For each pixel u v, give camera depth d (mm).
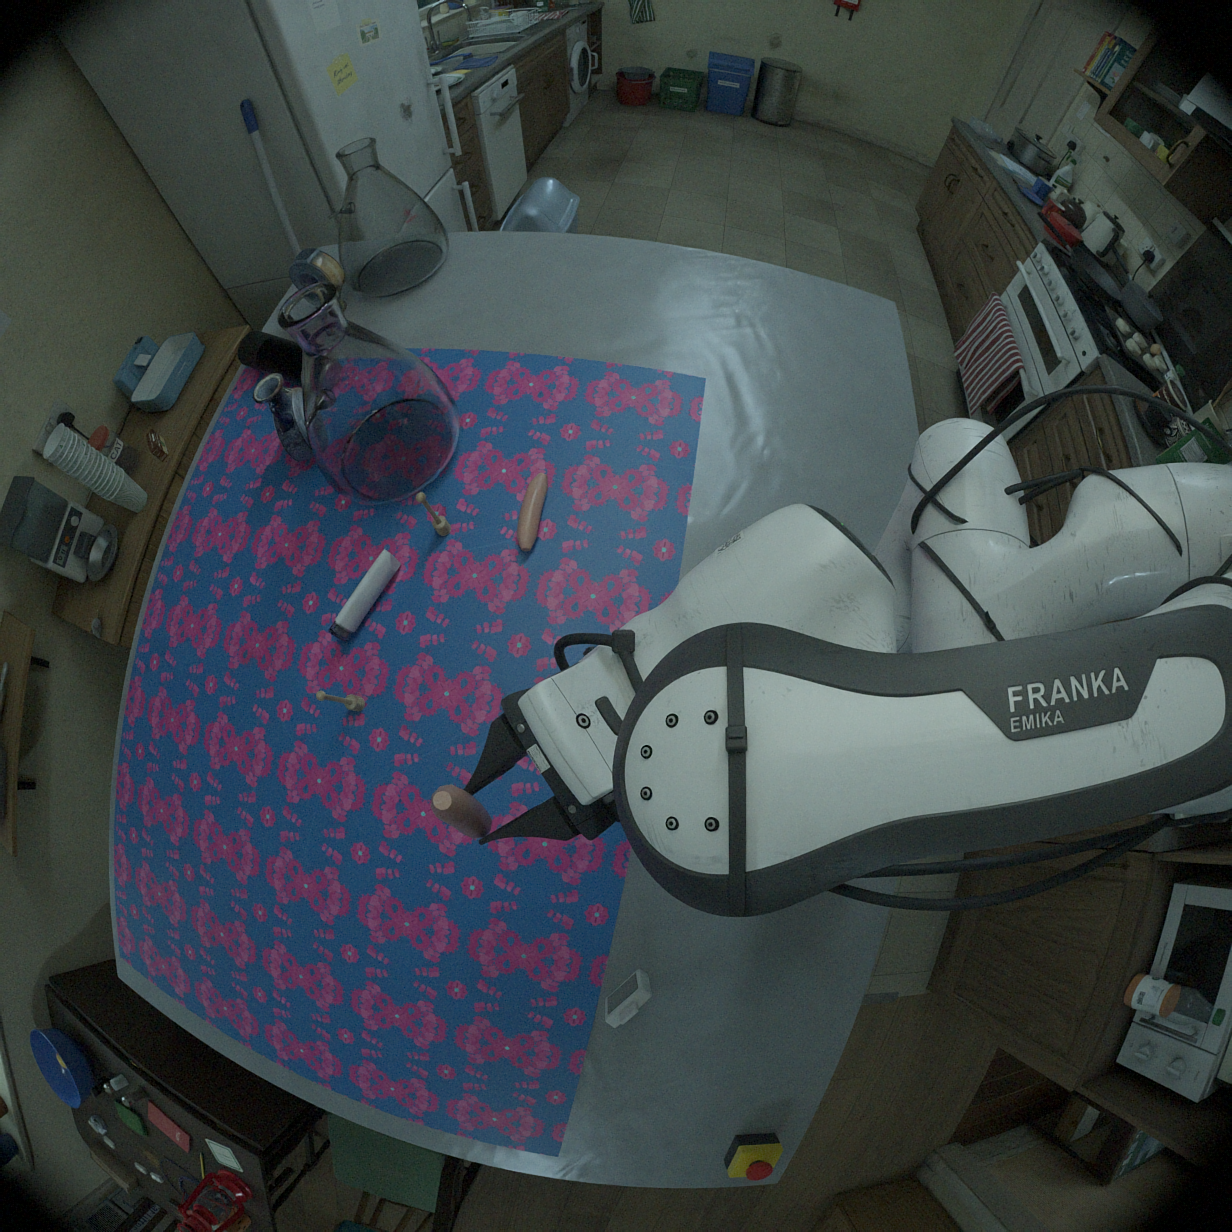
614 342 807
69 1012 567
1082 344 926
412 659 684
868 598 233
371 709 668
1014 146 1146
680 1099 533
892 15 1247
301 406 679
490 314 827
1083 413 1000
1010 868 1086
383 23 560
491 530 725
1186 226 548
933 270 2022
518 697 359
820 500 738
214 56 356
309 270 703
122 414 973
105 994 739
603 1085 542
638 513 729
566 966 589
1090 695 101
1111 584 238
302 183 810
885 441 765
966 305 1652
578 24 1667
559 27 1443
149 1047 668
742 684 153
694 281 846
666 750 159
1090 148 839
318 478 751
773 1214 1013
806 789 136
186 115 479
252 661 683
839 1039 550
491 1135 510
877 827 127
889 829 125
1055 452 1162
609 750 259
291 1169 1020
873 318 836
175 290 981
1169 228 618
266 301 1254
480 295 841
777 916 604
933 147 2252
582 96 2336
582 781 248
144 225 723
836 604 236
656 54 2180
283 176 773
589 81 2302
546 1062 551
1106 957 579
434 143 1102
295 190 828
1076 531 253
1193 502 173
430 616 697
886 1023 1265
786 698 147
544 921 605
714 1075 544
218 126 551
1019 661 117
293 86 511
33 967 571
